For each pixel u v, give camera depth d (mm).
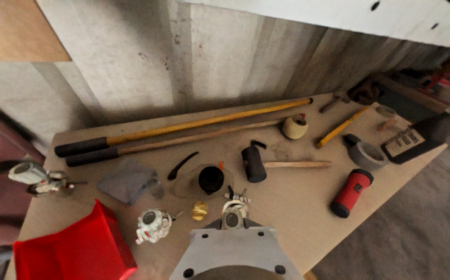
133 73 431
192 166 419
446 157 2085
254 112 611
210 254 101
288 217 372
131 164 361
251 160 406
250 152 422
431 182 1680
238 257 96
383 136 712
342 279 929
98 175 358
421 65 1473
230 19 435
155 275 262
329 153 560
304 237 347
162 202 343
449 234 1277
